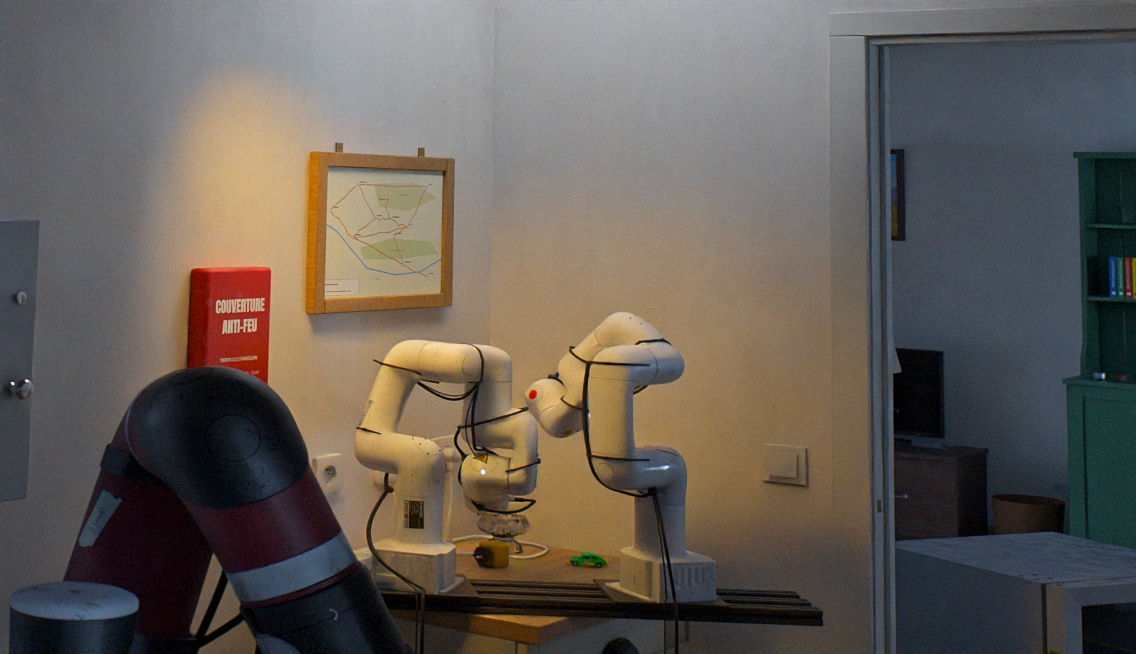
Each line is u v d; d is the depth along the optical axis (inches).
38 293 114.01
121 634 48.04
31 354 104.61
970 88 324.63
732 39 144.17
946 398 320.78
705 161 144.29
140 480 57.56
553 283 150.83
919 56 330.58
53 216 115.37
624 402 122.27
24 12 114.40
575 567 137.85
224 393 52.28
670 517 123.50
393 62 145.07
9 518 111.13
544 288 151.26
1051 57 317.19
